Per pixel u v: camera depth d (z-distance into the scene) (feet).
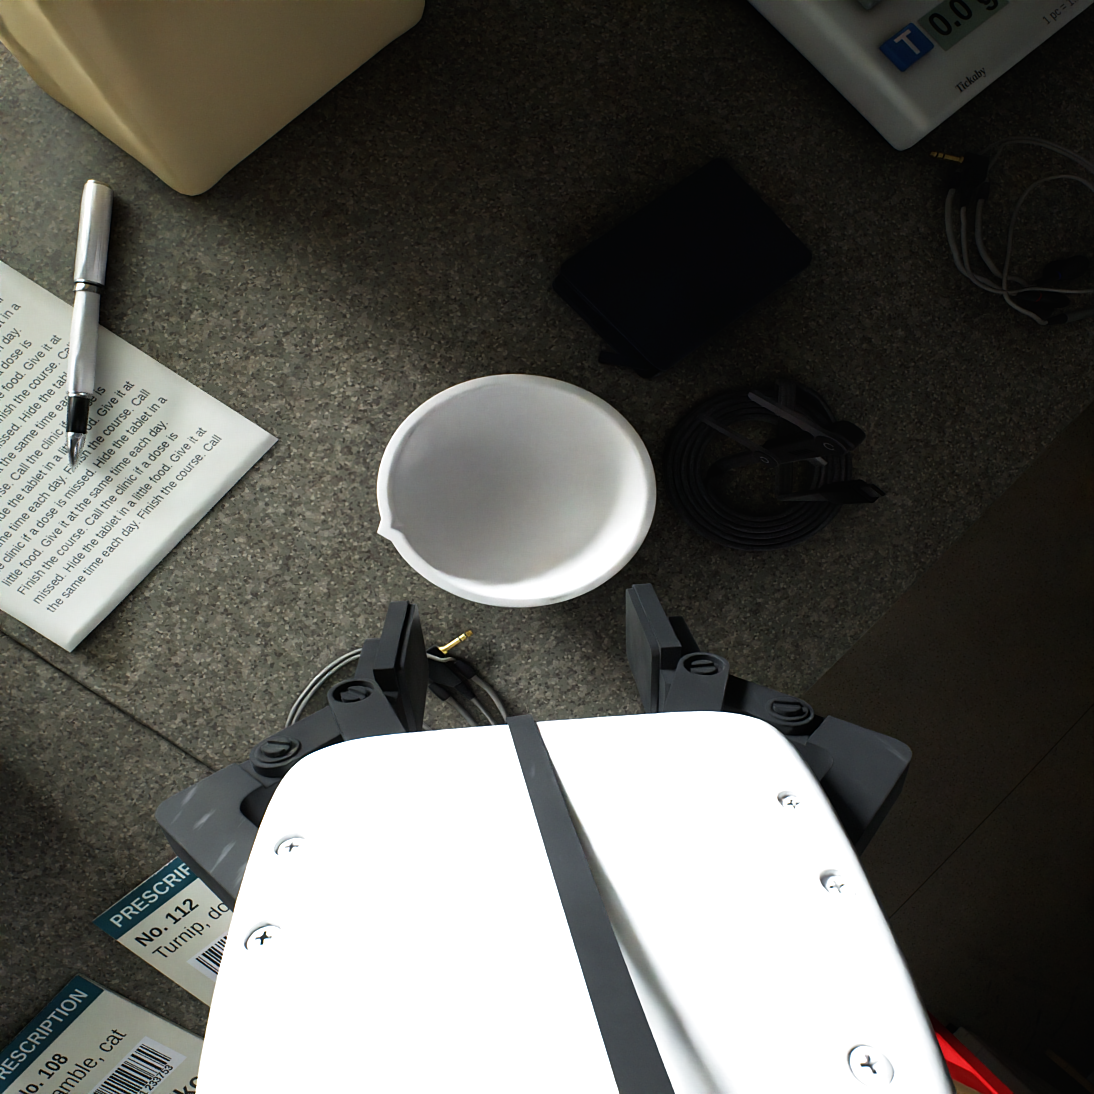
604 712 1.217
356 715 0.526
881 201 1.242
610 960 0.279
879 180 1.239
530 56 1.131
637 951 0.305
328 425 1.118
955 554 4.673
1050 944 4.992
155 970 1.124
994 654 4.766
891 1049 0.271
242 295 1.086
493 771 0.425
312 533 1.124
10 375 1.039
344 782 0.427
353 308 1.113
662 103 1.170
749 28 1.186
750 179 1.202
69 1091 1.106
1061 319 1.239
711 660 0.582
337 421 1.120
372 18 1.011
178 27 0.771
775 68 1.197
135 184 1.051
